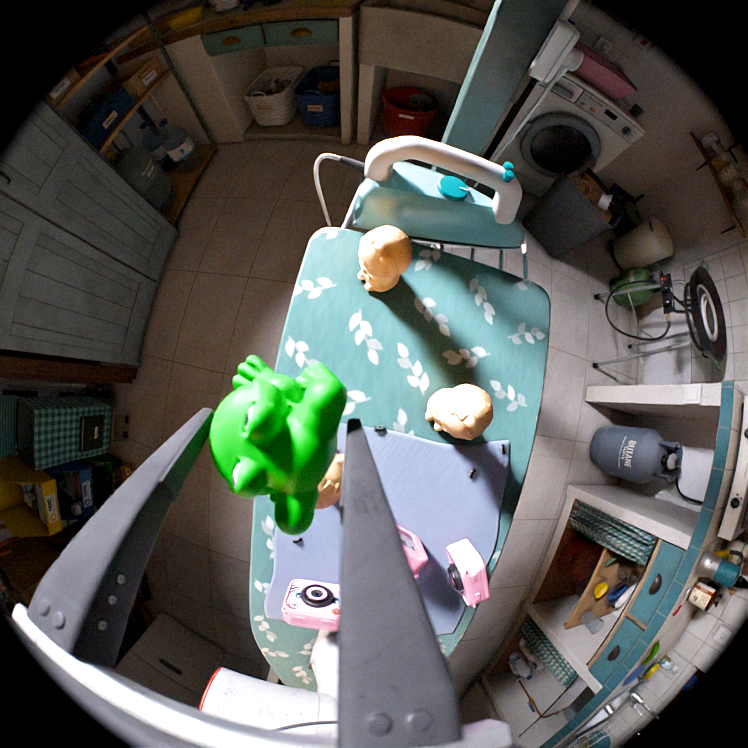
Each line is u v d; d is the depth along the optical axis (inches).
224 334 46.95
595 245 54.59
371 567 2.04
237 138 46.56
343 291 13.44
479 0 15.27
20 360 16.43
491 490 13.72
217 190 47.29
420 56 23.89
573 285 53.20
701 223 28.78
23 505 20.33
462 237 13.72
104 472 42.69
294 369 13.15
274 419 3.38
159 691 20.86
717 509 15.97
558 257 53.10
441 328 13.77
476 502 13.66
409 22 17.28
